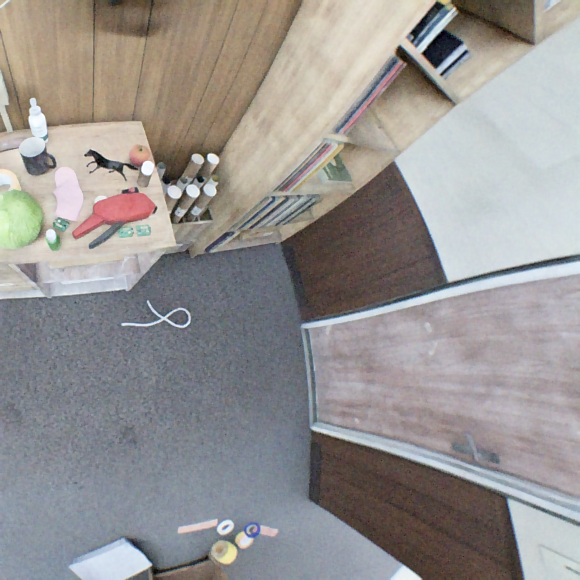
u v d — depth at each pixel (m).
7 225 0.535
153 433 1.049
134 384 1.182
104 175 0.737
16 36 0.516
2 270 0.747
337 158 0.859
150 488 0.879
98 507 0.824
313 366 1.123
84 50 0.582
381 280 0.665
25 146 0.696
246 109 0.794
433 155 0.343
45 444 1.021
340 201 0.920
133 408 1.121
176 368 1.214
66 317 1.349
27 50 0.560
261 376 1.148
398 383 0.438
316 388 1.032
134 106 0.790
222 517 0.703
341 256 0.969
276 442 0.920
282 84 0.572
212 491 0.822
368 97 0.317
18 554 0.599
